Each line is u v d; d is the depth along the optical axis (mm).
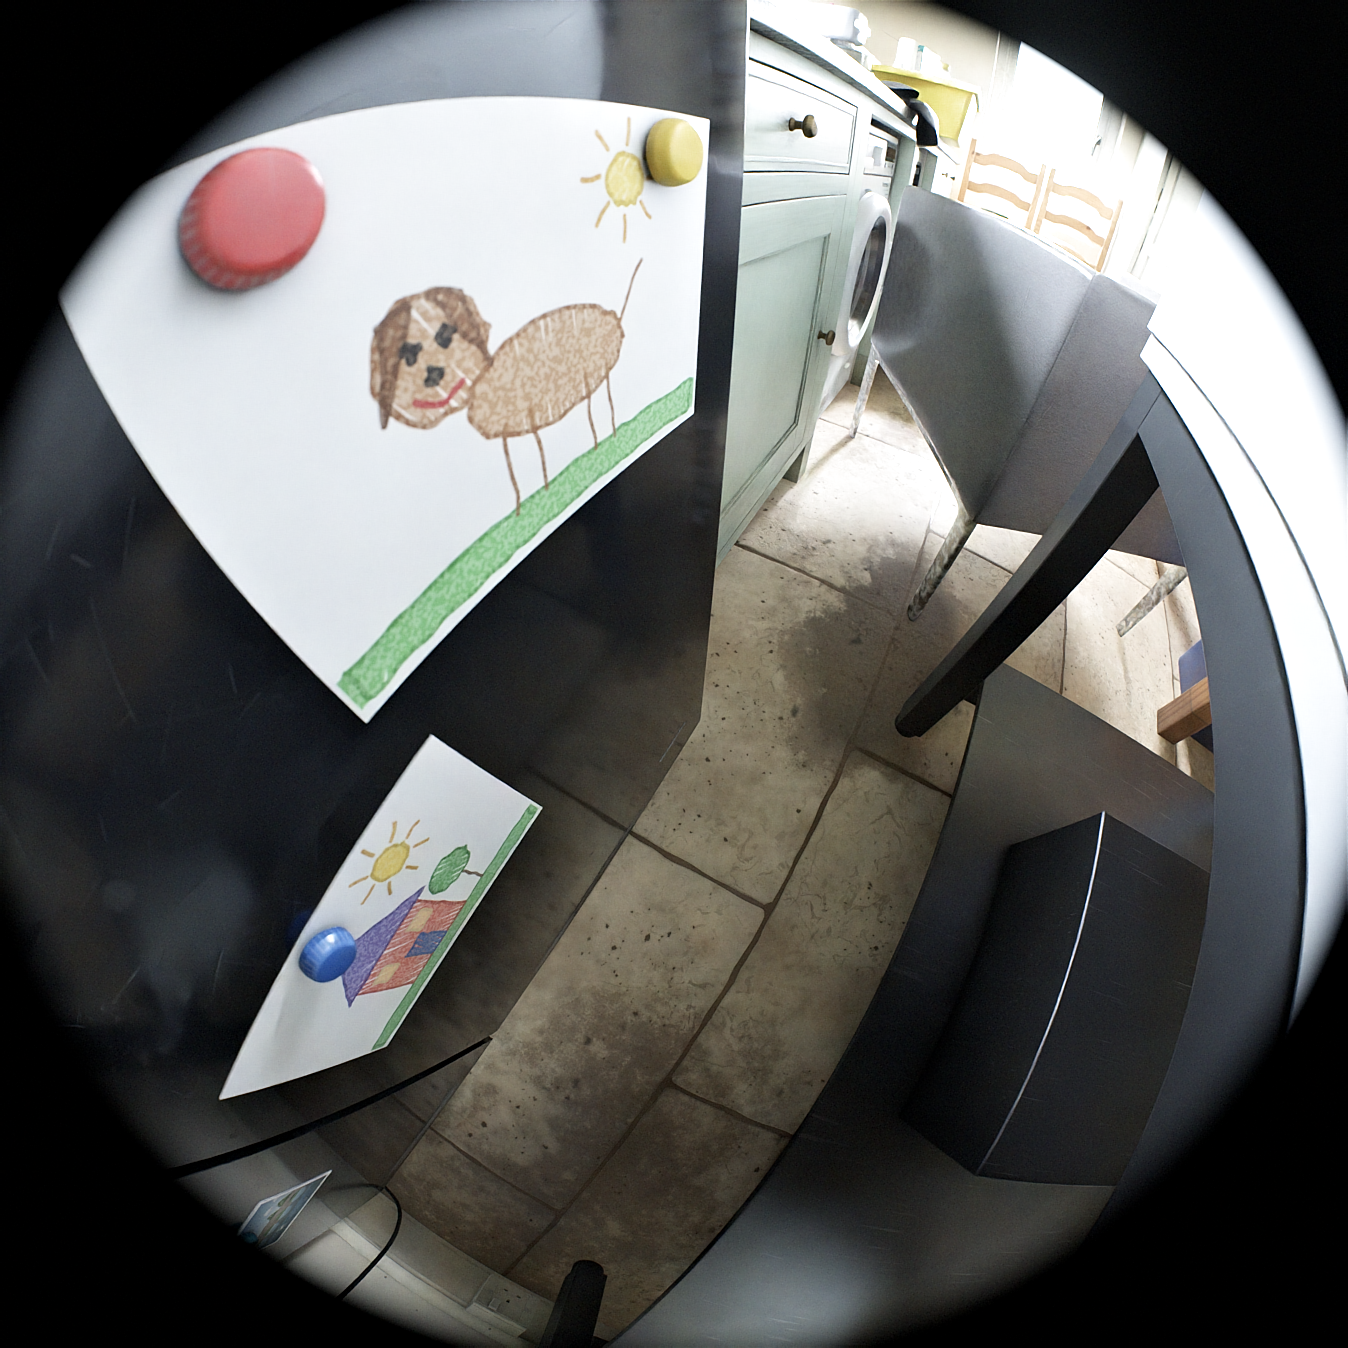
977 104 635
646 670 366
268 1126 120
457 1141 459
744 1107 505
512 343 113
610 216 110
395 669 135
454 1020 323
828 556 994
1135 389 369
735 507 754
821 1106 341
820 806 737
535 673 219
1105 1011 233
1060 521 377
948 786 740
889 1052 365
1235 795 96
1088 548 351
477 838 234
